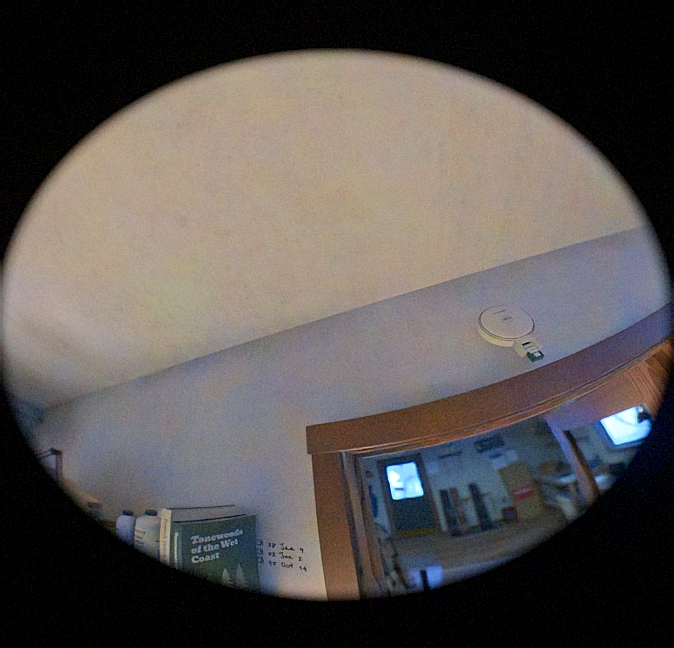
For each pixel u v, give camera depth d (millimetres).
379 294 634
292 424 446
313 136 287
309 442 382
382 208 421
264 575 186
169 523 175
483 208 420
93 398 1030
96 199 287
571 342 324
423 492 3177
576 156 262
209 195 354
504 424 317
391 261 541
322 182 366
